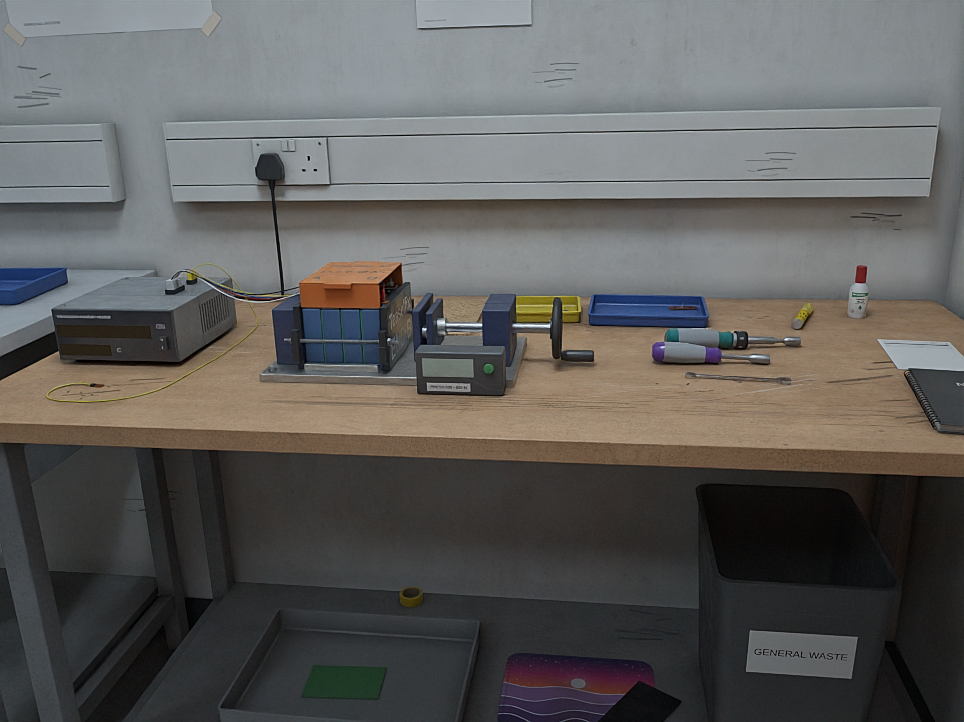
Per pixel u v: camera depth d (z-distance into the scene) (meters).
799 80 1.508
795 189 1.519
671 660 1.658
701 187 1.541
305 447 1.067
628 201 1.614
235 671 1.659
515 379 1.217
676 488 1.782
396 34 1.579
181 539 1.995
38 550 1.268
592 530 1.839
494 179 1.588
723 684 1.349
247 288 1.776
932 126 1.461
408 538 1.909
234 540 1.975
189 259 1.774
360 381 1.220
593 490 1.810
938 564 1.594
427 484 1.860
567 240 1.653
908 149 1.473
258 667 1.661
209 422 1.098
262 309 1.643
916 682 1.692
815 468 0.983
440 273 1.709
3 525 1.232
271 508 1.934
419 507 1.881
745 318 1.498
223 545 1.896
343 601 1.874
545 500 1.833
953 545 1.529
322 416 1.108
